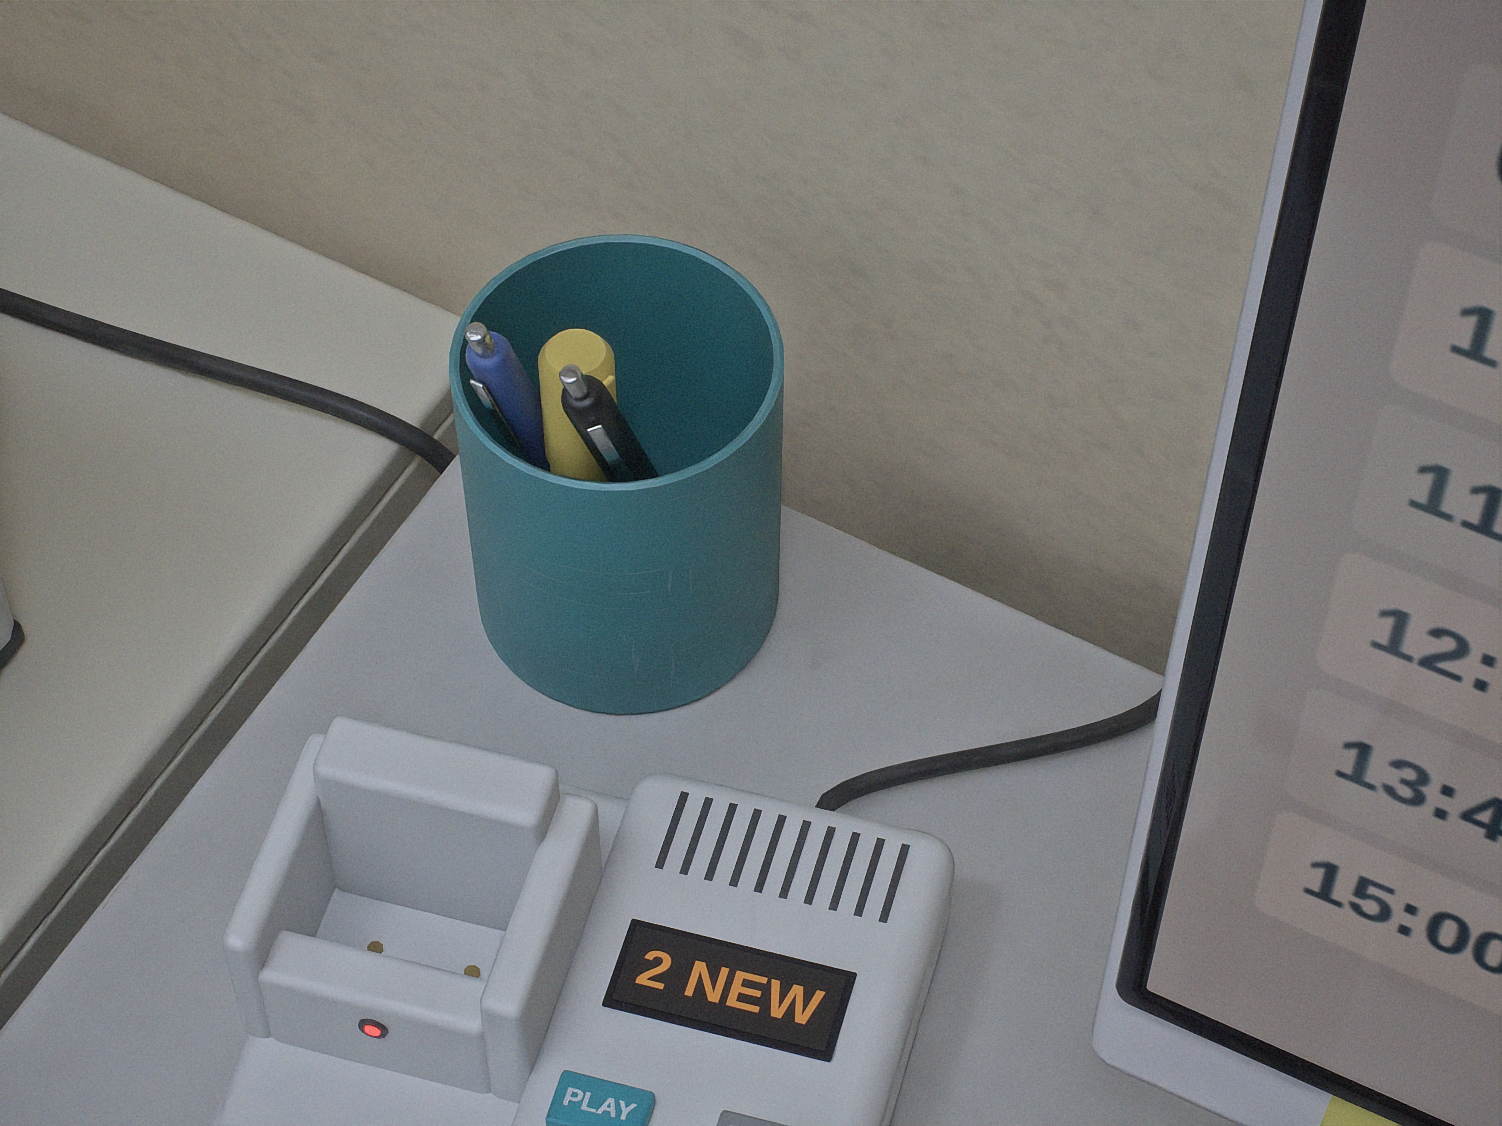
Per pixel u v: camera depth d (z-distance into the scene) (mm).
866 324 941
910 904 813
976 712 889
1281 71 793
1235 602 582
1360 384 536
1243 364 551
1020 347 914
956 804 873
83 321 999
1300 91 509
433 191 1002
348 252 1048
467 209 999
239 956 781
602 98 930
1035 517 965
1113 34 812
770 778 877
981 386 935
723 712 889
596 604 849
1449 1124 646
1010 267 893
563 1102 778
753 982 799
